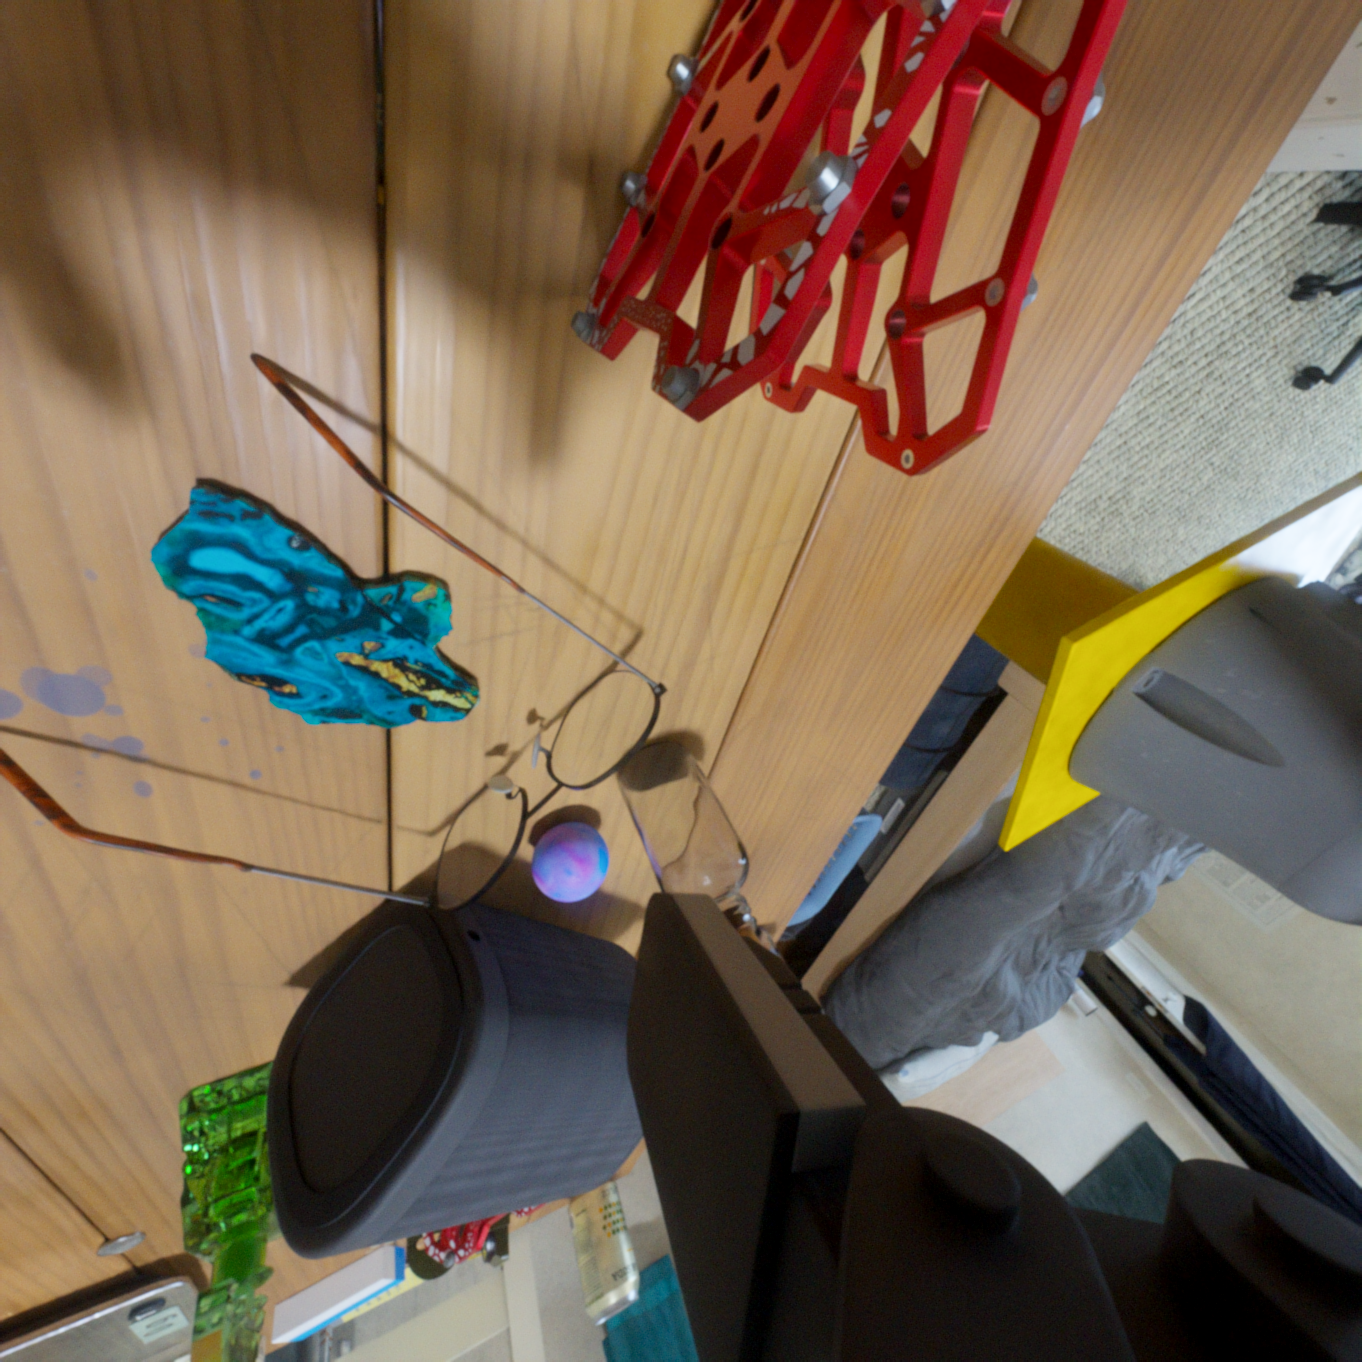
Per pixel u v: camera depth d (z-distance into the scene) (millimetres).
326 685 177
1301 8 183
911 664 320
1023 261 93
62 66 97
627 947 384
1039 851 1450
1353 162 875
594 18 120
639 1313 1668
